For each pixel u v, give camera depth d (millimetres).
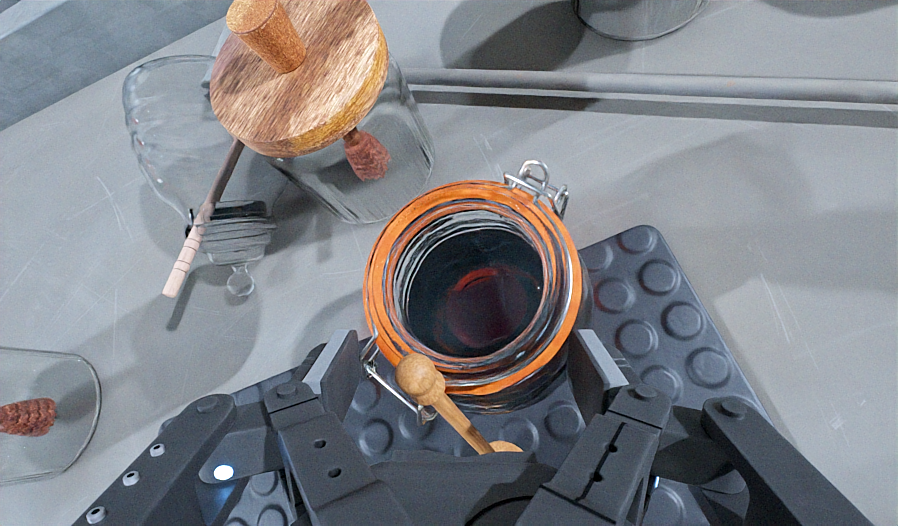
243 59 212
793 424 201
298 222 309
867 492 187
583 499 68
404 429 243
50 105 431
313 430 87
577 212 257
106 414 305
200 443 91
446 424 238
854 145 228
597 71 281
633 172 255
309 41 203
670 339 221
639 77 249
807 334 209
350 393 142
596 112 273
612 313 232
